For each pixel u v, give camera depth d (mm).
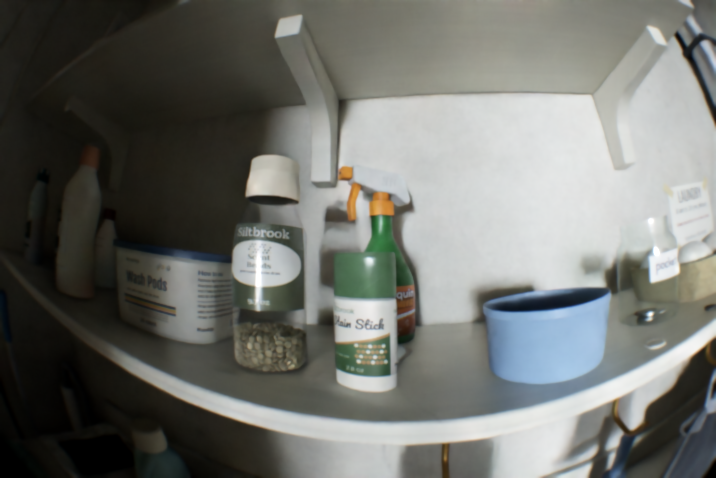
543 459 276
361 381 176
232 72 438
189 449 324
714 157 399
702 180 392
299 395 160
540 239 424
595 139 465
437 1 321
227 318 284
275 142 536
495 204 453
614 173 439
